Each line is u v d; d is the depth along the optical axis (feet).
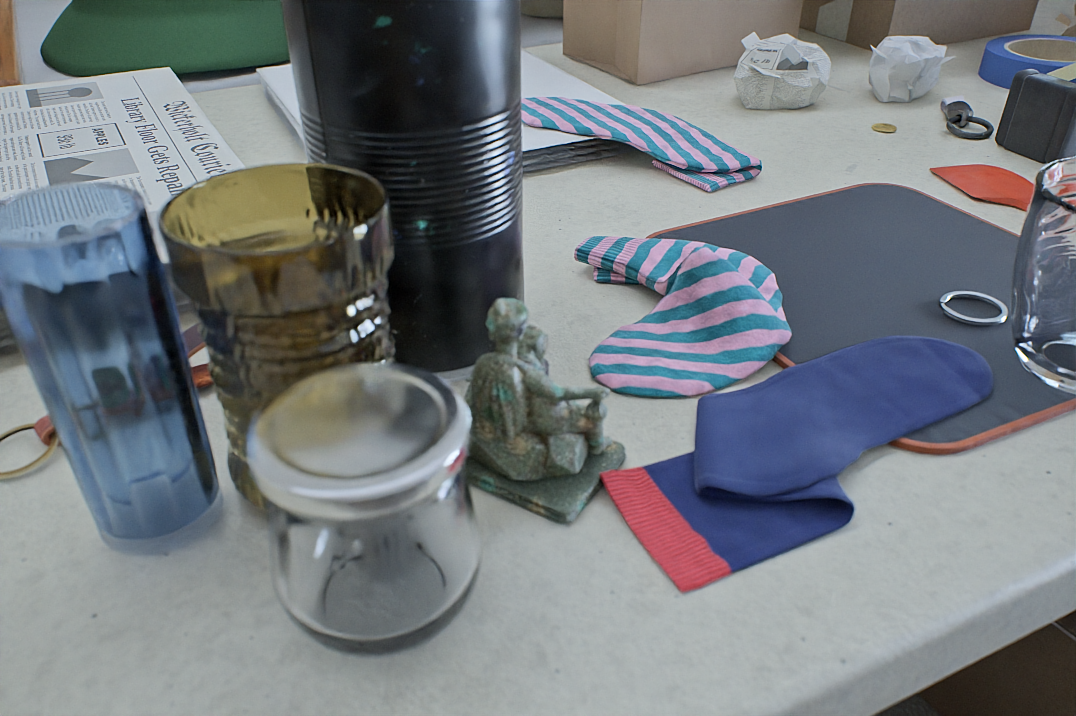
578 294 1.618
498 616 1.000
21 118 2.116
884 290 1.588
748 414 1.264
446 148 1.176
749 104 2.484
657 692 0.916
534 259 1.738
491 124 1.200
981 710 3.407
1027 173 2.066
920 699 3.664
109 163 1.875
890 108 2.475
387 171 1.182
